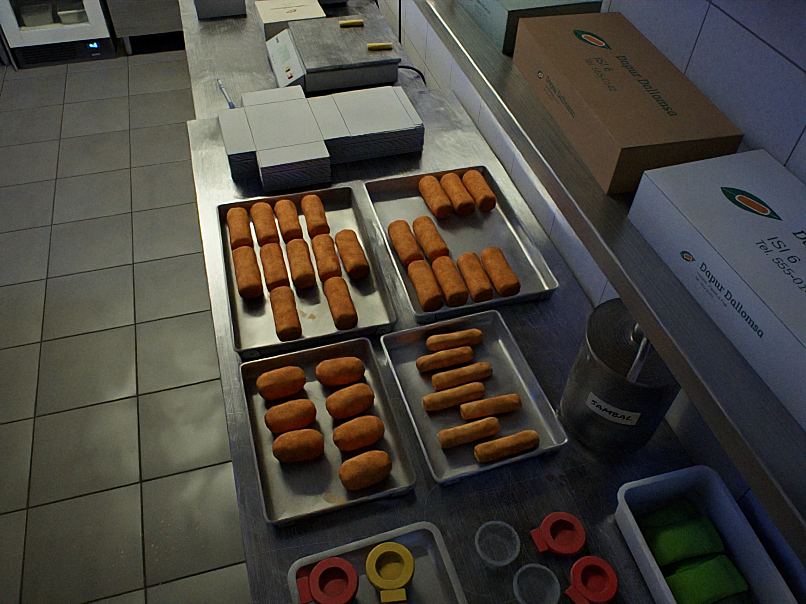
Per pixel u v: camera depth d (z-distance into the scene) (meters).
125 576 1.658
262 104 1.433
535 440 0.943
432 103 1.578
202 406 2.008
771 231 0.568
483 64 0.864
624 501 0.841
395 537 0.841
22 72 3.292
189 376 2.081
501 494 0.907
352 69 1.616
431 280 1.123
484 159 1.432
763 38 0.711
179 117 3.061
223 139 1.365
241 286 1.108
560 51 0.775
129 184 2.716
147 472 1.854
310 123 1.390
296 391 0.989
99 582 1.645
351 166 1.397
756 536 0.815
